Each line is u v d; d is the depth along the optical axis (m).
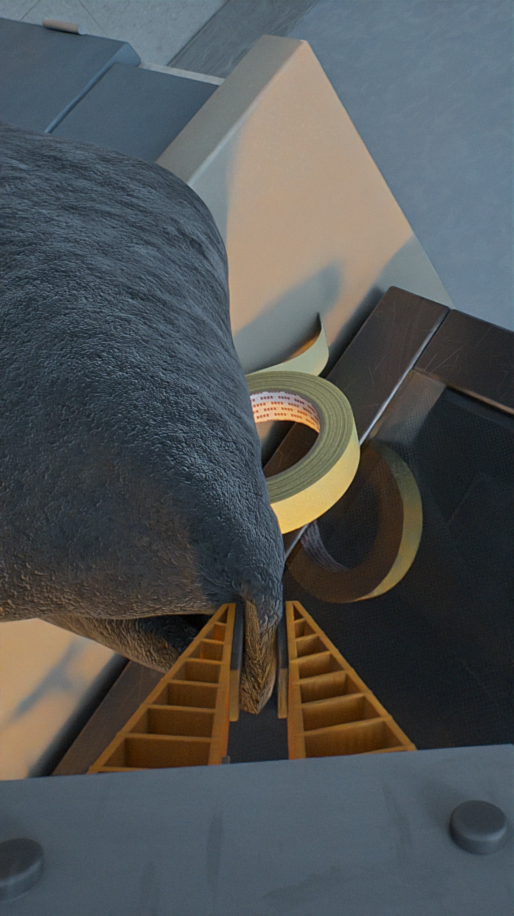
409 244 0.513
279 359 0.451
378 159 0.997
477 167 0.925
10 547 0.195
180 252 0.310
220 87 0.398
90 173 0.327
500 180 0.899
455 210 0.898
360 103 1.076
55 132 0.489
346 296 0.480
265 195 0.403
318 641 0.173
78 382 0.219
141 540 0.191
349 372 0.461
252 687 0.178
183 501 0.193
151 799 0.084
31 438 0.210
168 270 0.292
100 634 0.204
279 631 0.178
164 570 0.188
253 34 1.282
